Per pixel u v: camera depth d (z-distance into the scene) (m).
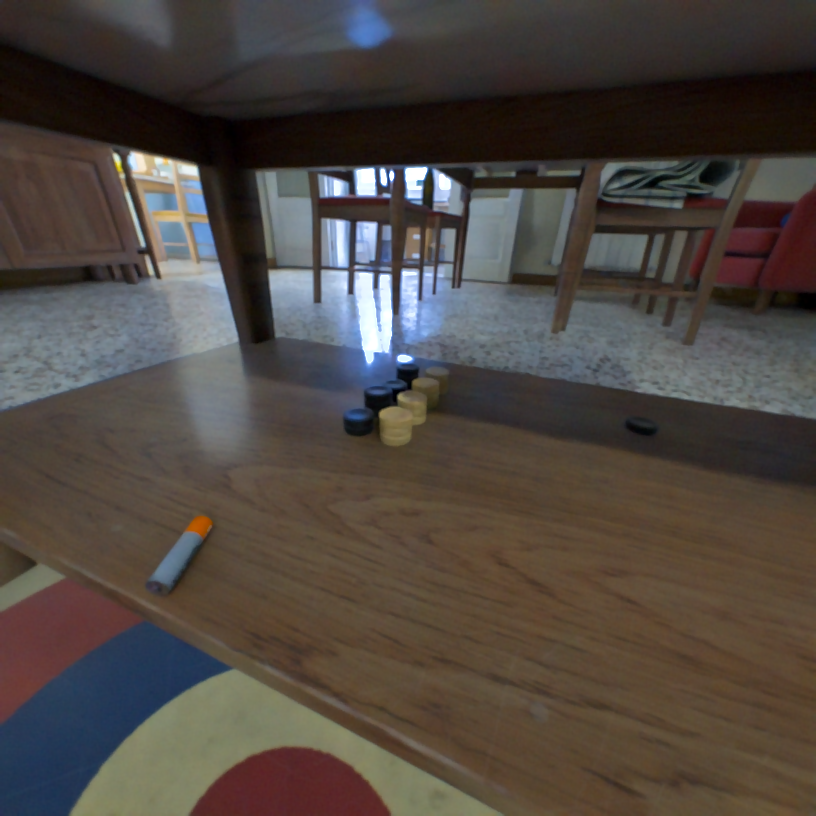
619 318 1.704
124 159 2.051
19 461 0.250
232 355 0.481
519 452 0.285
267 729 0.239
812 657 0.148
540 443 0.299
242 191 0.463
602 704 0.130
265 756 0.226
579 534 0.207
